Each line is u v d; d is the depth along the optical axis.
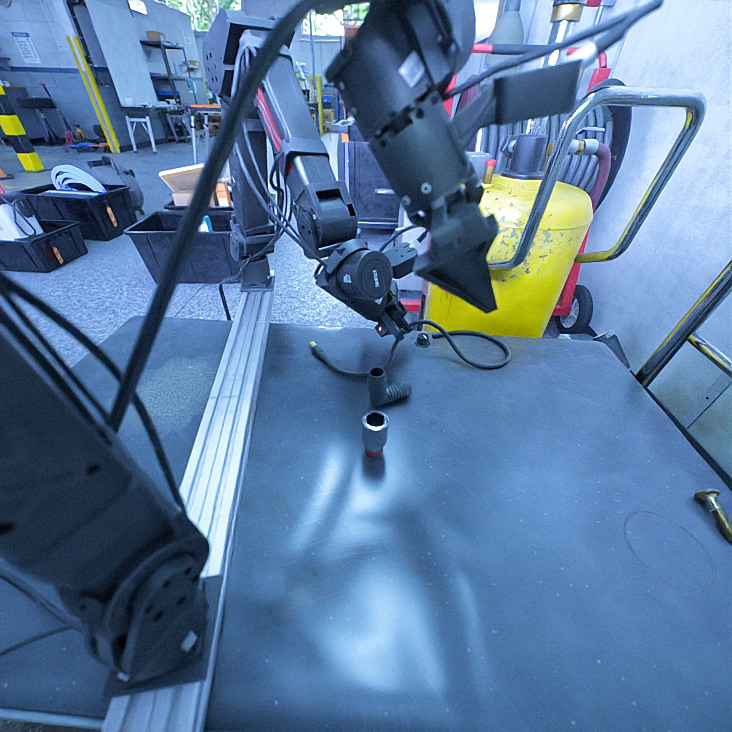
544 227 0.639
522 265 0.688
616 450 0.453
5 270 2.046
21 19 5.693
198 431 0.425
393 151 0.227
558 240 0.661
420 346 0.630
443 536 0.361
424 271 0.229
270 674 0.272
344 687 0.267
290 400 0.513
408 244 0.504
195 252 1.841
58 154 5.664
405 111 0.221
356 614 0.305
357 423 0.482
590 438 0.469
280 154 0.408
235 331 0.603
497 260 0.660
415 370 0.577
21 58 6.009
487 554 0.347
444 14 0.189
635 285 1.279
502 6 2.694
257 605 0.308
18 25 5.740
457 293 0.261
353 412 0.499
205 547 0.216
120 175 2.778
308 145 0.416
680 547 0.356
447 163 0.229
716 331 0.977
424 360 0.600
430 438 0.462
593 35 0.200
